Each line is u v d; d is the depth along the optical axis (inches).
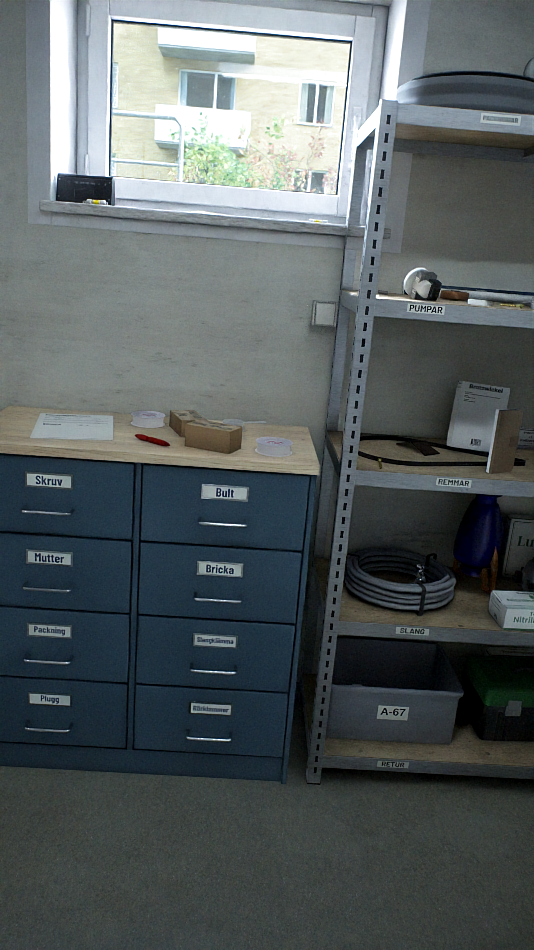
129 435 80.08
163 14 88.37
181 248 85.32
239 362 89.04
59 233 84.68
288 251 85.58
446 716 86.71
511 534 92.94
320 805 82.17
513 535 92.96
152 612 78.77
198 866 72.74
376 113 68.59
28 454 73.40
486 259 86.13
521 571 88.28
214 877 71.61
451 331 88.37
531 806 84.63
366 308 70.49
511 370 89.76
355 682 97.59
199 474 74.61
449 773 85.25
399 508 94.46
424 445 84.49
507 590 90.67
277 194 94.13
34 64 79.72
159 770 84.71
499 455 77.27
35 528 75.97
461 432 84.70
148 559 77.09
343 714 86.45
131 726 82.78
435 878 73.57
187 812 79.60
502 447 77.16
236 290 86.71
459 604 85.82
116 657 80.19
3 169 82.72
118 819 77.87
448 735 87.47
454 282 86.80
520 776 85.50
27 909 66.61
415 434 91.81
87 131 91.87
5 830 75.25
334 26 88.97
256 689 81.52
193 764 84.55
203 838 76.25
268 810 80.81
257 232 84.80
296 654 80.39
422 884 72.73
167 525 76.08
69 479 74.48
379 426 91.46
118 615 78.82
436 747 87.26
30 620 78.83
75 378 89.30
